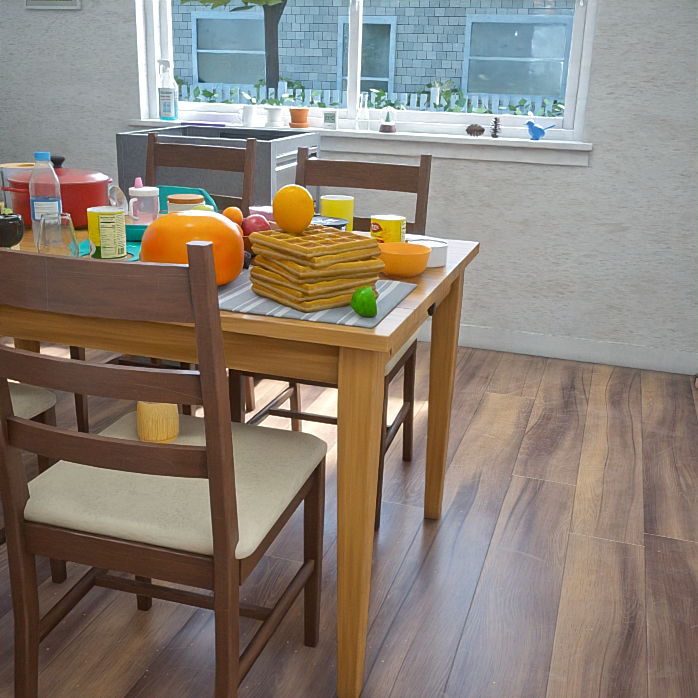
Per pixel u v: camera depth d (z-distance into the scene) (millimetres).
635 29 3141
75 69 3914
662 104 3186
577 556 2099
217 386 1120
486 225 3529
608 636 1800
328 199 2019
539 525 2239
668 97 3173
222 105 3877
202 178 3039
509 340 3631
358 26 3542
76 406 2628
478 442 2737
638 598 1936
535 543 2152
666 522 2276
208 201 2617
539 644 1767
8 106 4085
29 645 1397
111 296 1086
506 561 2067
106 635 1752
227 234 1498
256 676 1647
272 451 1526
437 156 3496
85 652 1699
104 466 1218
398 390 3166
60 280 1097
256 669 1666
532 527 2228
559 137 3407
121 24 3777
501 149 3407
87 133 3993
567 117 3390
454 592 1936
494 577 1999
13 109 4081
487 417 2941
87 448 1217
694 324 3385
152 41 3834
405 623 1821
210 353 1098
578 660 1722
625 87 3209
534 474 2528
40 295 1114
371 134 3523
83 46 3867
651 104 3198
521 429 2849
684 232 3295
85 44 3861
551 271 3501
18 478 1316
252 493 1375
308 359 1412
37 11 3888
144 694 1590
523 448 2703
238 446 1539
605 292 3457
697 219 3266
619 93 3222
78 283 1090
